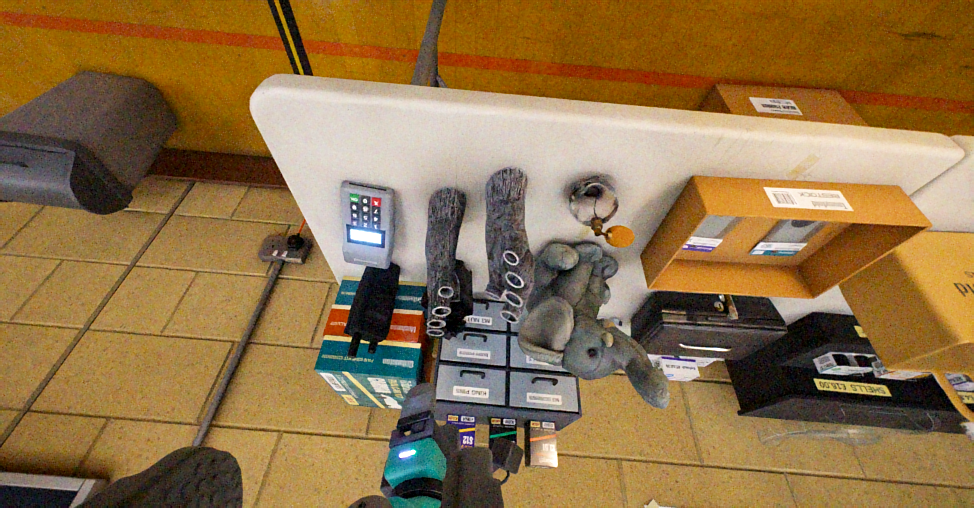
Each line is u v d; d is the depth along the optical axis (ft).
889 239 1.637
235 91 4.205
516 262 1.287
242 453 3.022
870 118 3.964
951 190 1.621
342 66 3.876
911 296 1.682
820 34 3.330
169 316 3.669
